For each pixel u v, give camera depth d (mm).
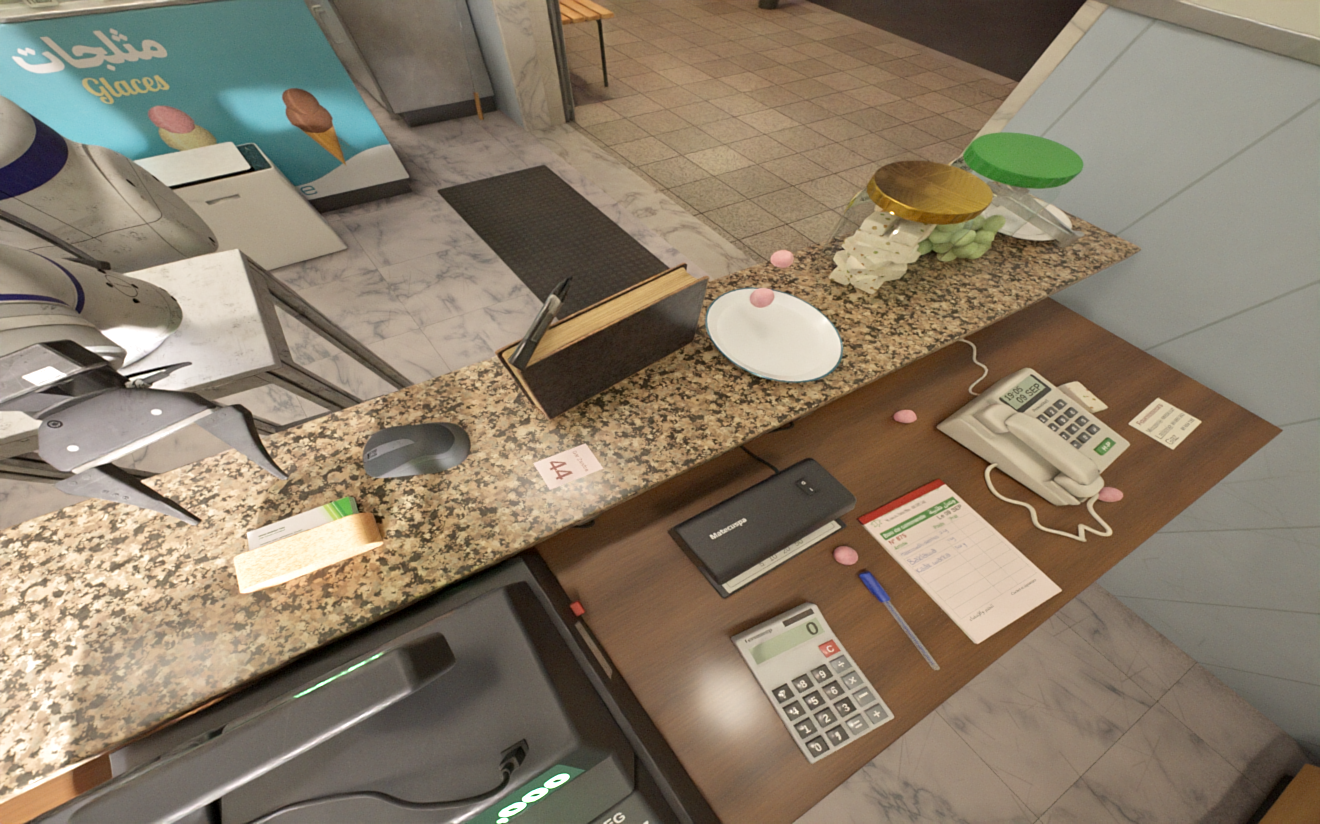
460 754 277
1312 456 739
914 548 553
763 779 431
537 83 2296
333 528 382
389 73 2209
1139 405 691
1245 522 877
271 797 270
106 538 398
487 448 459
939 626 511
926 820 978
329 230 1801
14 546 392
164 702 336
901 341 560
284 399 1503
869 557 550
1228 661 1094
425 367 1595
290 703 213
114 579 380
